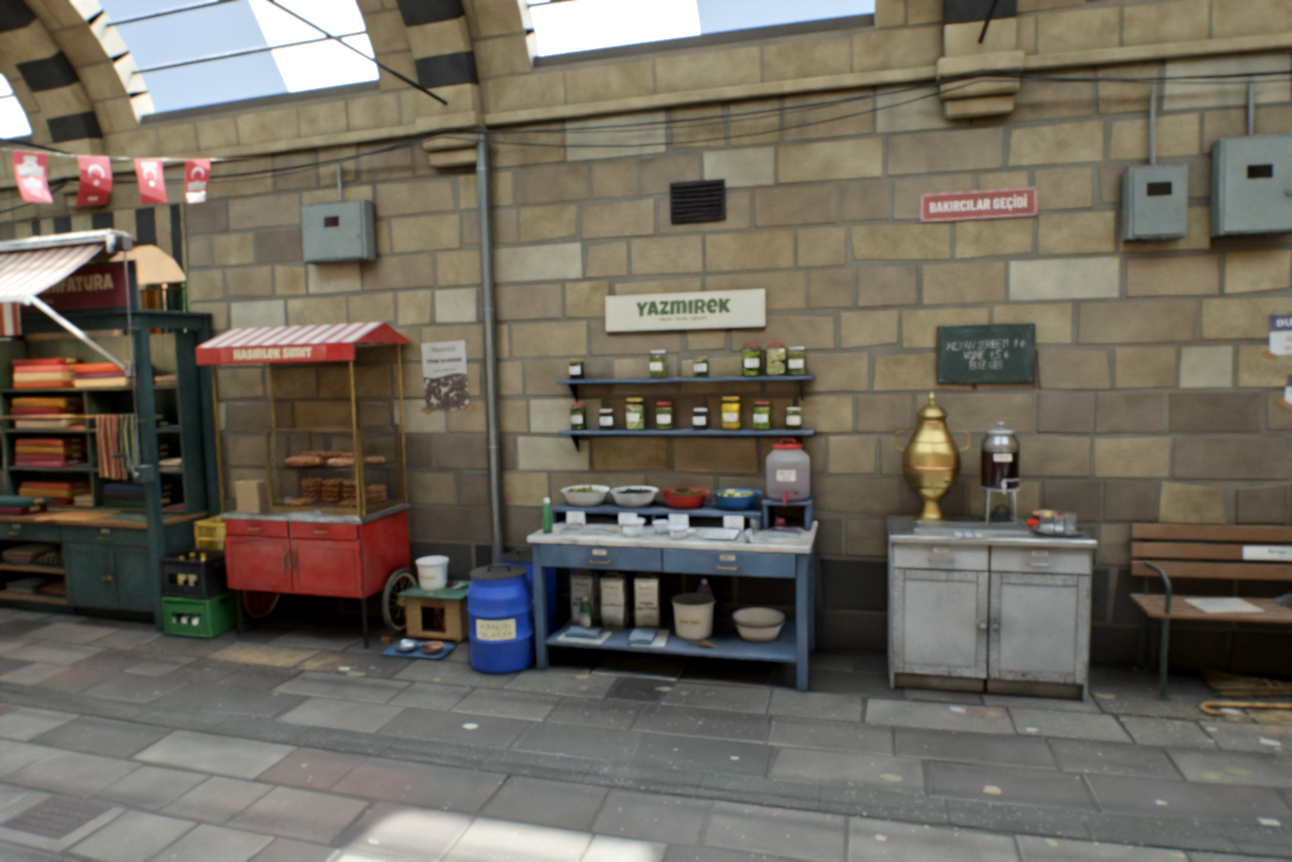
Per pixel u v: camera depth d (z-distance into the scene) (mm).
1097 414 4393
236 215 5773
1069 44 4268
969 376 4529
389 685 4512
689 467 5036
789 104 4690
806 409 4815
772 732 3840
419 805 3269
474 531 5475
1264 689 4006
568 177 5085
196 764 3622
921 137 4513
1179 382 4275
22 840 3016
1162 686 4043
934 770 3437
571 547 4555
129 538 5597
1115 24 4192
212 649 5135
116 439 5449
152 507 5417
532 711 4141
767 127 4735
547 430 5266
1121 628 4450
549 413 5253
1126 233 4202
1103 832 2935
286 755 3713
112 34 5671
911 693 4233
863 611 4830
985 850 2861
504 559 5067
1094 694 4137
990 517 4570
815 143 4671
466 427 5424
